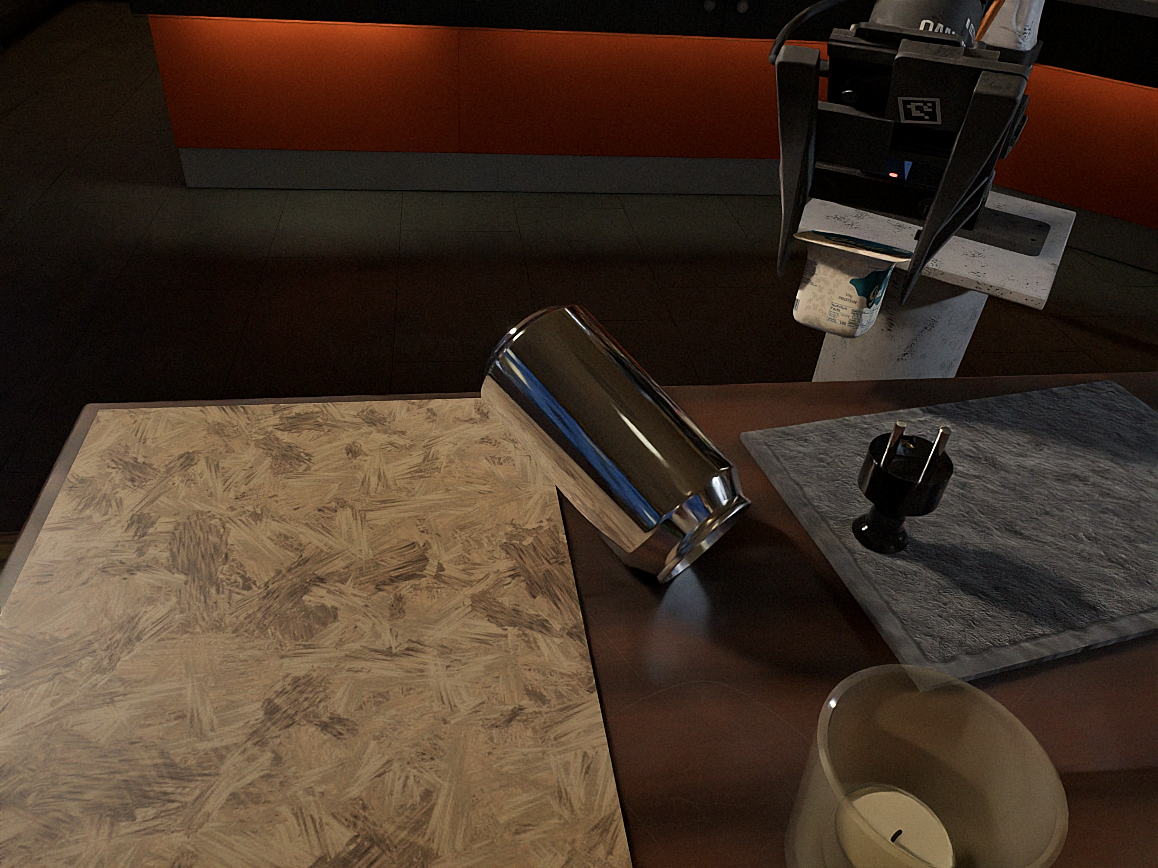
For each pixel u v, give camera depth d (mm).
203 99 2336
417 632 350
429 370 1825
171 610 351
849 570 392
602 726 321
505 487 424
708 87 2492
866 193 540
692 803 301
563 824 290
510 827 288
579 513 416
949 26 437
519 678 335
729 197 2712
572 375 364
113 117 2919
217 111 2360
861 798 284
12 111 2900
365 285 2102
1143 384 547
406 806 291
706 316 2092
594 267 2261
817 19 2296
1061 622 375
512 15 2193
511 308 2060
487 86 2411
